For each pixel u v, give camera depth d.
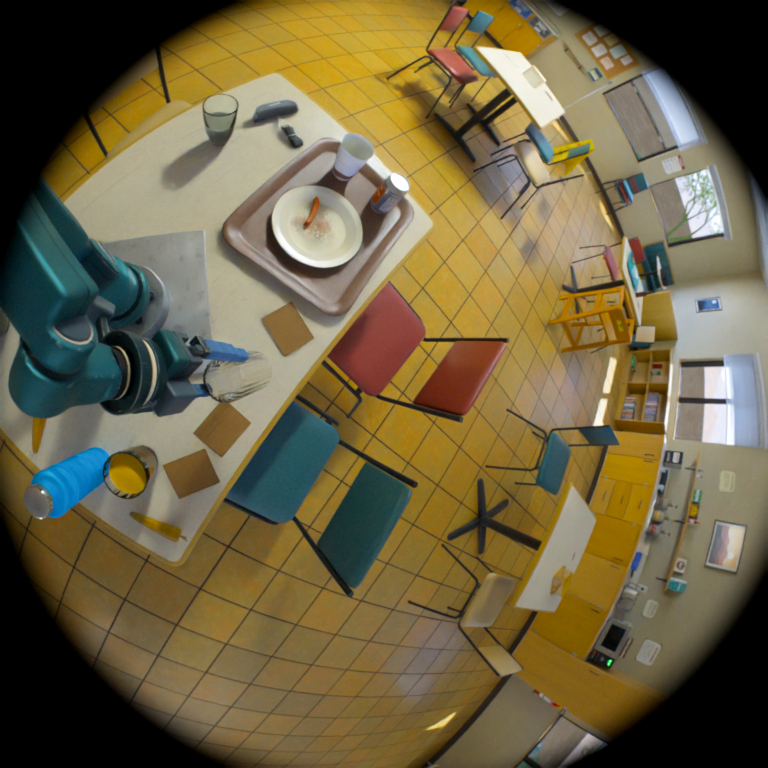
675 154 2.542
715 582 1.527
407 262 1.633
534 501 2.431
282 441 0.858
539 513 2.502
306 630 1.286
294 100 0.542
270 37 1.016
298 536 1.297
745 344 2.544
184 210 0.445
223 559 1.091
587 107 2.942
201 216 0.466
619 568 2.247
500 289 2.102
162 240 0.418
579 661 1.820
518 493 2.270
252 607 1.142
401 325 1.088
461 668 2.039
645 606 2.011
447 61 1.290
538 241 2.477
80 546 0.712
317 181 0.596
